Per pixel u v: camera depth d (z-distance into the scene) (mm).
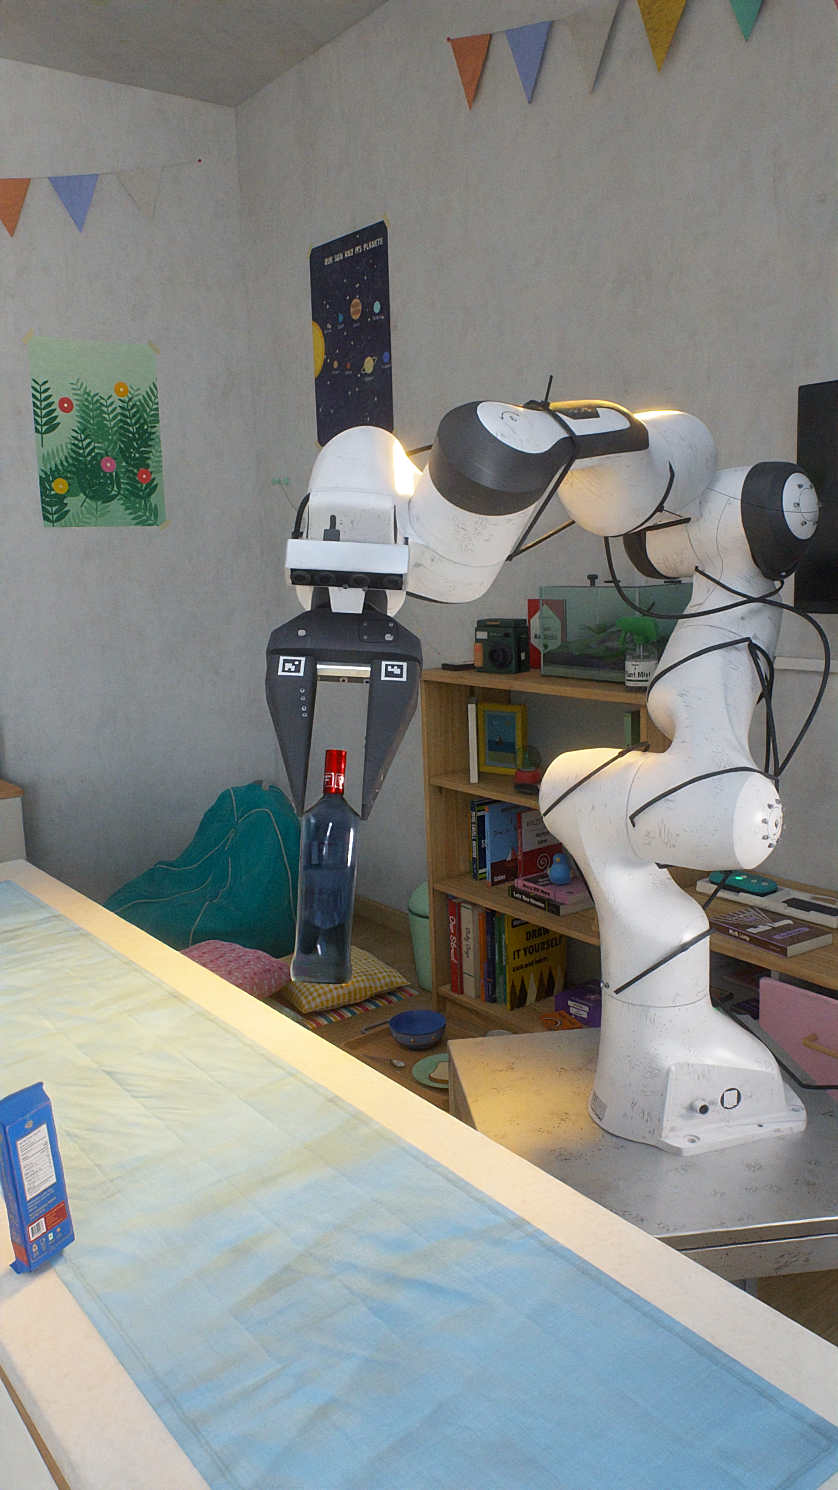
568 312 2722
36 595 3589
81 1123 888
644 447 1028
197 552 3900
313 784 3994
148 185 3627
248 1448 560
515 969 2829
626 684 2316
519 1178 788
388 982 3107
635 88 2474
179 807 3976
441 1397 588
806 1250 1017
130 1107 910
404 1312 654
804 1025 1891
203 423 3856
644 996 1137
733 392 2382
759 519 1141
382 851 3700
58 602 3634
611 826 1128
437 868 2960
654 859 1127
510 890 2802
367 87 3212
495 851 2889
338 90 3321
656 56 2386
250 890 3355
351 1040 2811
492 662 2702
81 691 3714
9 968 1230
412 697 817
